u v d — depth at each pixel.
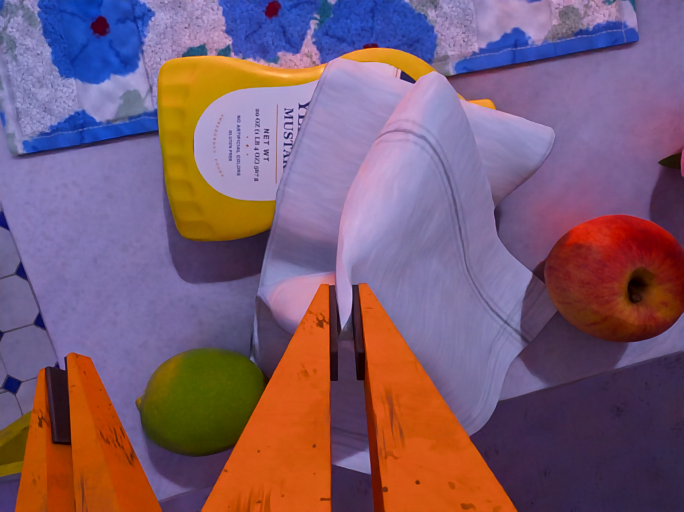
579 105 0.329
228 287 0.342
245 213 0.292
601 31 0.321
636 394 0.492
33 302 1.152
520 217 0.336
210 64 0.278
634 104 0.329
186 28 0.323
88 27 0.323
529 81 0.328
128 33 0.323
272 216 0.293
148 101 0.327
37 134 0.330
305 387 0.122
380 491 0.100
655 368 0.489
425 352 0.229
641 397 0.492
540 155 0.269
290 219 0.284
